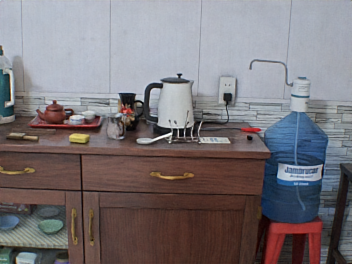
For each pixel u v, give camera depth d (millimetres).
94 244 1655
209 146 1597
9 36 1890
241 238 1662
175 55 1922
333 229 2074
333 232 2072
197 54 1921
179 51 1917
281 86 1961
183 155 1552
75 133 1712
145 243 1663
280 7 1872
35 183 1589
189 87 1719
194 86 1958
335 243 2078
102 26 1886
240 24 1890
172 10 1872
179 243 1665
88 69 1933
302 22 1889
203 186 1598
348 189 2093
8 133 1678
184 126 1722
